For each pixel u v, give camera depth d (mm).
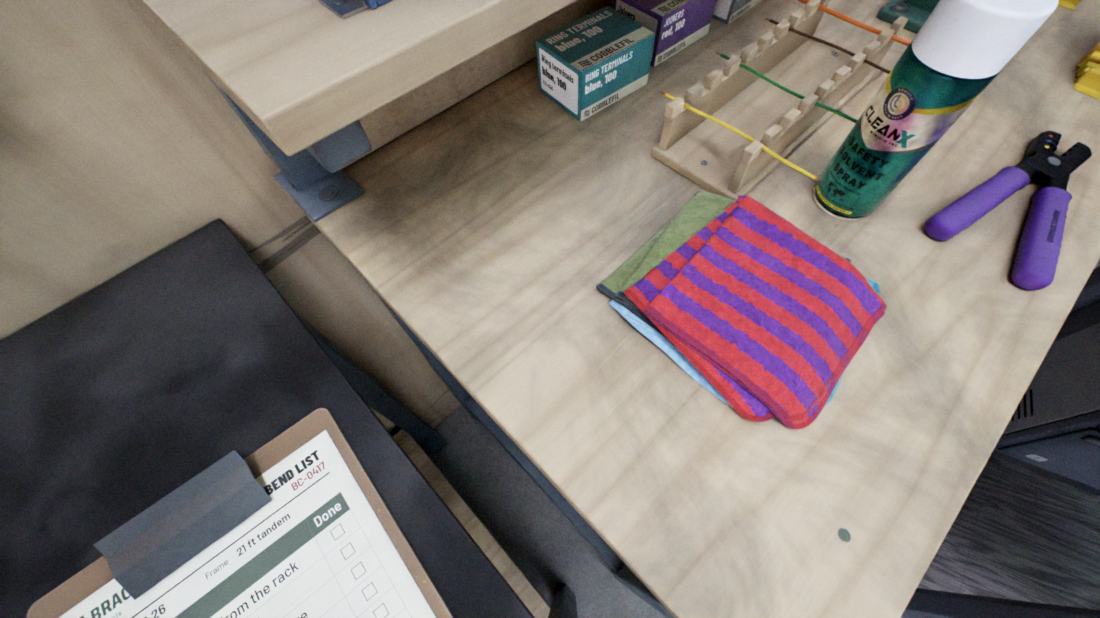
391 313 729
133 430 359
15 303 394
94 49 330
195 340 398
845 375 349
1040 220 397
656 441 327
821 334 334
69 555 316
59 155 353
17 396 375
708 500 307
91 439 356
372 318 757
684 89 526
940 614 671
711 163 449
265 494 324
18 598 303
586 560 1093
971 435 325
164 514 310
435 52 227
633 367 356
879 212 429
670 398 343
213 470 320
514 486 1180
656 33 515
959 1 274
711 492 309
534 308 384
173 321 408
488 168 468
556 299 388
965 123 488
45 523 326
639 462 320
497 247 417
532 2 250
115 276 434
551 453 324
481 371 356
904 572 284
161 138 393
